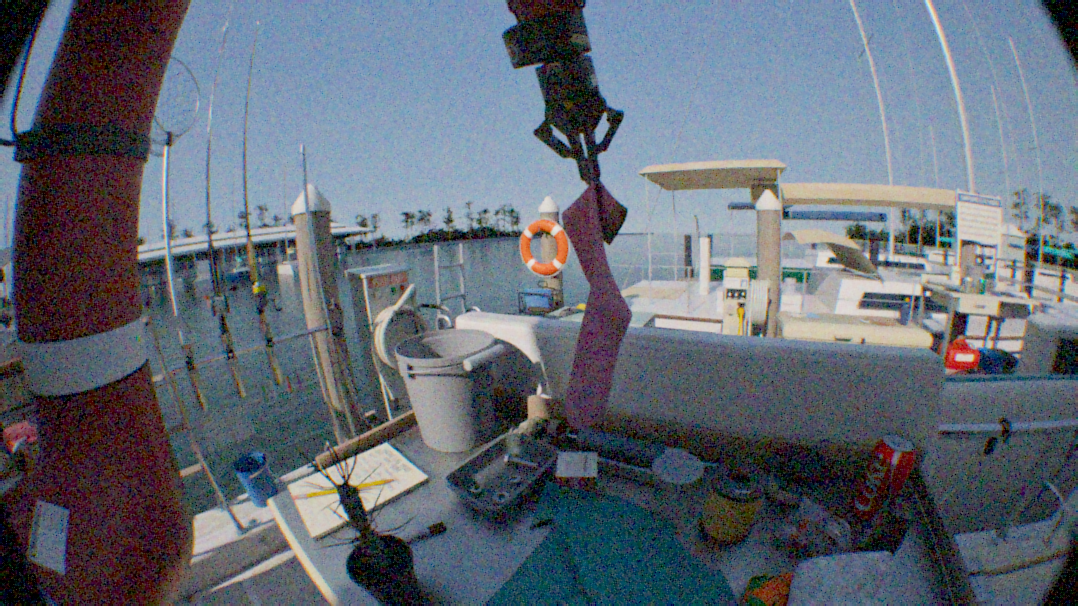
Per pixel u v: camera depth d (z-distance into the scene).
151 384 0.123
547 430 0.572
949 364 1.290
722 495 0.303
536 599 0.267
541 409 0.633
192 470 0.861
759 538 0.299
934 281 1.490
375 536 0.249
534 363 0.653
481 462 0.499
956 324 1.513
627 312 0.472
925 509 0.209
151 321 0.688
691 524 0.352
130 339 0.102
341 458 0.499
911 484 0.266
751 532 0.313
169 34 0.078
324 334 1.704
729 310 2.437
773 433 0.427
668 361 0.507
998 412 0.357
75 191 0.051
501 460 0.527
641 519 0.374
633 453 0.482
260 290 1.023
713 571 0.271
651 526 0.359
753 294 2.549
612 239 0.485
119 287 0.092
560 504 0.416
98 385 0.072
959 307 1.161
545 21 0.293
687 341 0.491
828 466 0.358
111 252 0.083
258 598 0.671
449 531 0.370
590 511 0.400
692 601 0.239
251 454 1.128
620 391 0.563
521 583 0.289
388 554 0.244
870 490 0.255
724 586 0.247
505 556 0.331
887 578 0.139
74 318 0.058
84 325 0.065
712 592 0.244
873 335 1.629
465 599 0.267
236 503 0.999
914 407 0.289
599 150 0.414
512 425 0.645
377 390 2.058
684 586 0.261
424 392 0.520
